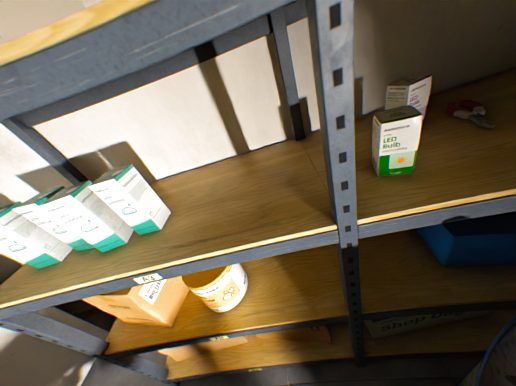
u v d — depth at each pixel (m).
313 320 0.580
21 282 0.525
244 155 0.722
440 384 0.744
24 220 0.500
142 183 0.487
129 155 0.750
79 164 0.771
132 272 0.423
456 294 0.524
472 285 0.530
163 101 0.639
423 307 0.530
